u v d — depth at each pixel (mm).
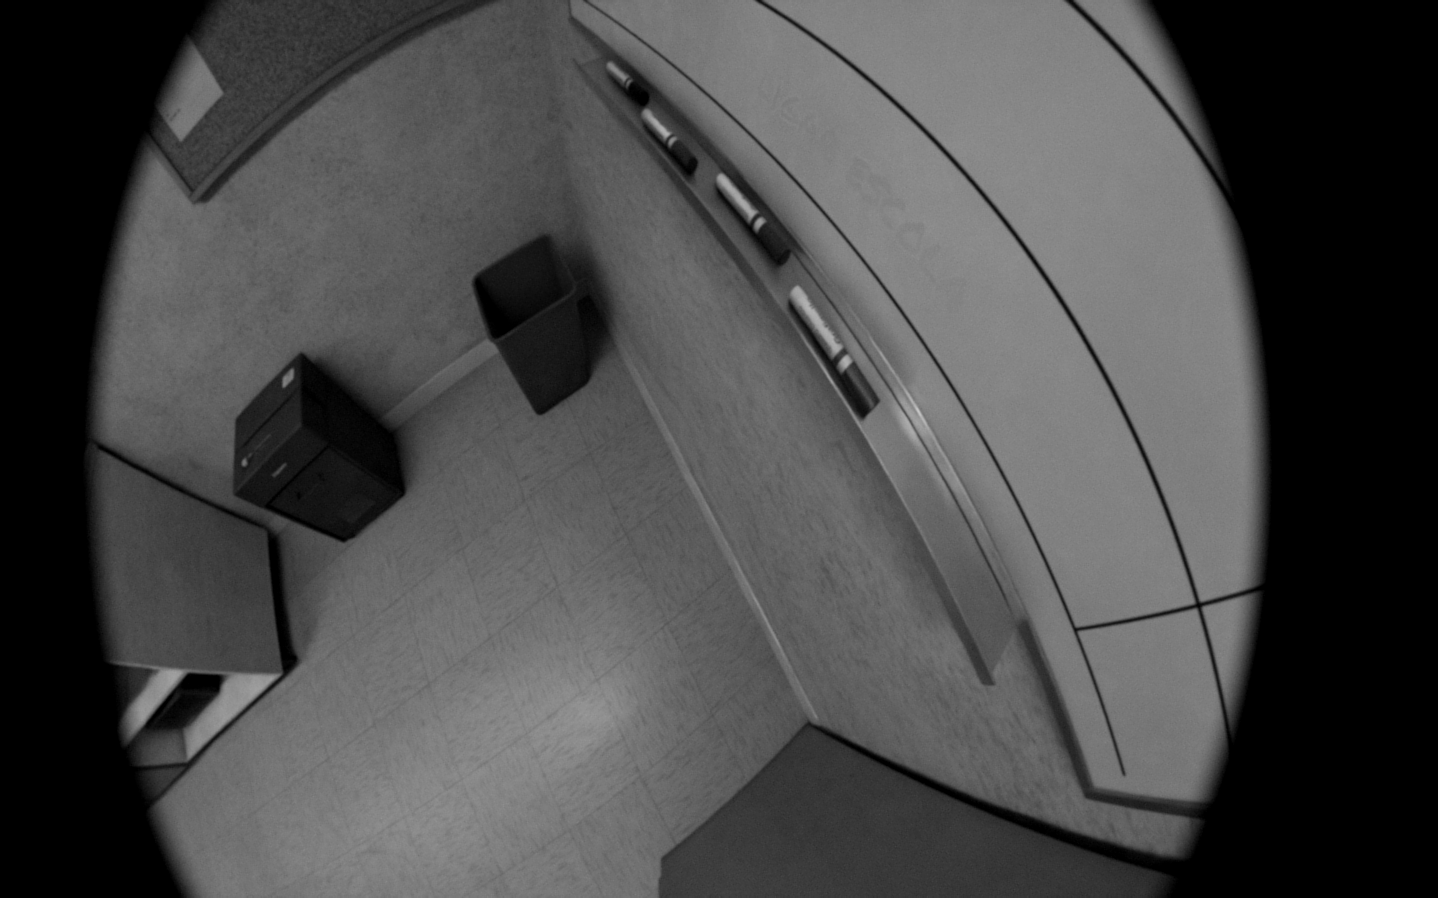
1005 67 133
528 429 1363
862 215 288
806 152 309
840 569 602
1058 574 220
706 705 1116
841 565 594
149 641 406
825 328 334
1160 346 109
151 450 511
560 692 1096
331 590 1102
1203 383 87
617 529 1272
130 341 350
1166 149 72
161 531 533
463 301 1182
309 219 637
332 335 886
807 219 350
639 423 1400
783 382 548
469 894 857
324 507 961
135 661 344
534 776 1007
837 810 657
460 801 952
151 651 405
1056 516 211
